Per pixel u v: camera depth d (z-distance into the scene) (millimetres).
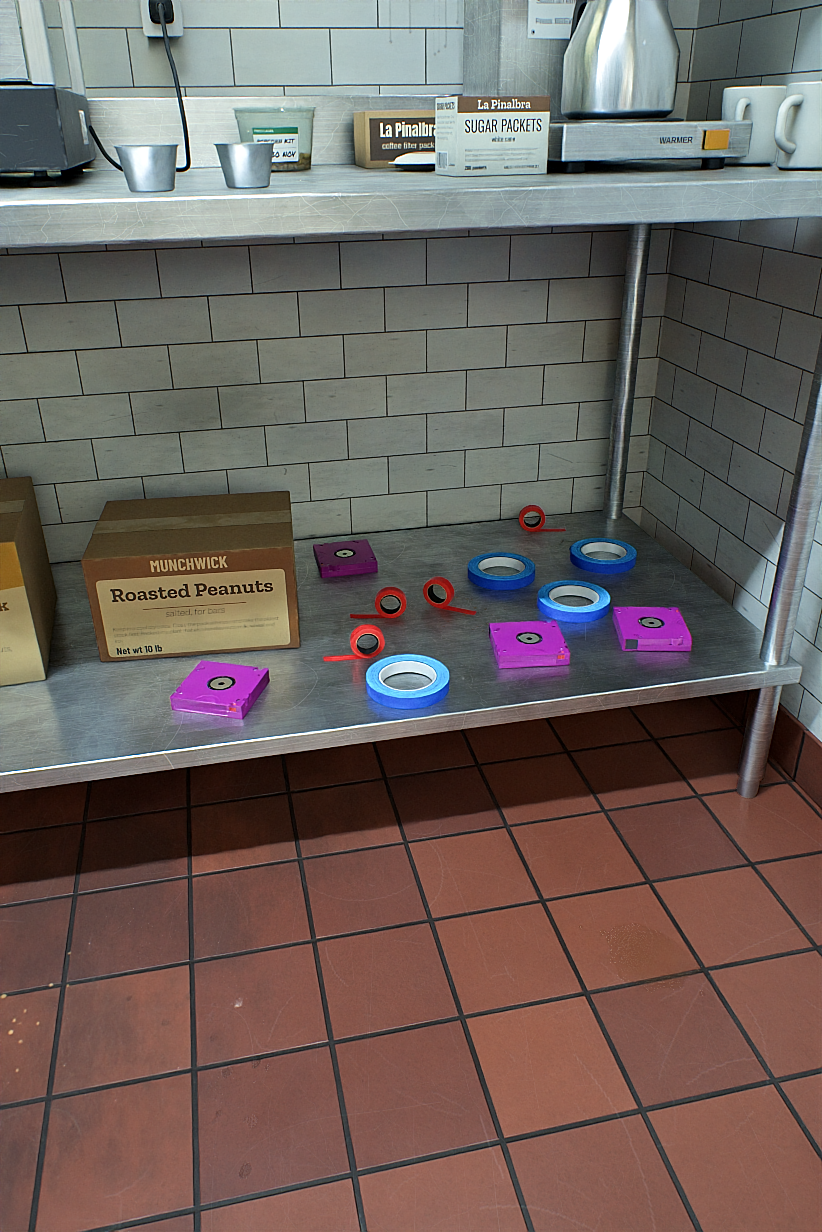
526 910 1279
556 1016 1127
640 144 1138
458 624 1487
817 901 1286
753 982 1167
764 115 1222
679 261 1709
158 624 1378
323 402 1727
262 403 1704
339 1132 1001
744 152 1169
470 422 1806
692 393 1717
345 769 1565
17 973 1197
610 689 1310
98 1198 943
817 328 1349
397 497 1846
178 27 1374
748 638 1433
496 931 1247
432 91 1528
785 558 1290
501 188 938
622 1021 1119
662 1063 1068
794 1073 1055
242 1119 1016
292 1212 928
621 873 1339
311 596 1583
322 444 1764
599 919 1263
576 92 1196
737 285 1536
